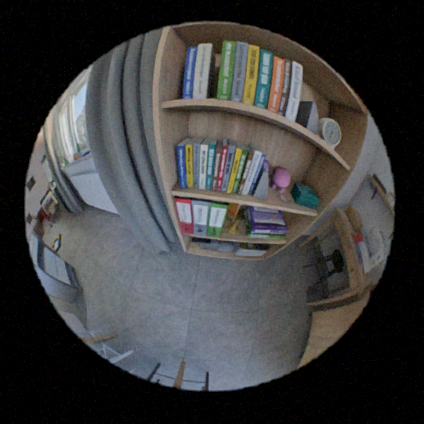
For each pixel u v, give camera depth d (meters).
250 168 0.342
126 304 0.507
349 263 0.247
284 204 0.415
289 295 0.659
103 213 1.151
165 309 0.585
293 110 0.161
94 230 0.933
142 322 0.429
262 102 0.175
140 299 0.593
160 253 0.948
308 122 0.173
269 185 0.504
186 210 0.494
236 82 0.142
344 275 0.344
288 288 0.718
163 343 0.314
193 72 0.130
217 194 0.417
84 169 0.673
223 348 0.332
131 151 0.359
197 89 0.175
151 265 0.849
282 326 0.415
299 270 0.841
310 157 0.422
